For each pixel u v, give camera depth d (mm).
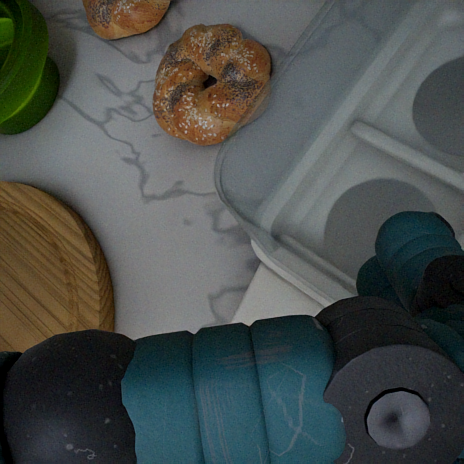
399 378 68
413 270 114
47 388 68
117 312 438
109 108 499
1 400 71
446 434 70
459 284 108
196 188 445
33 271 452
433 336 75
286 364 69
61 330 427
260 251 354
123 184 471
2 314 450
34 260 455
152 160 468
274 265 348
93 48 527
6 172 520
